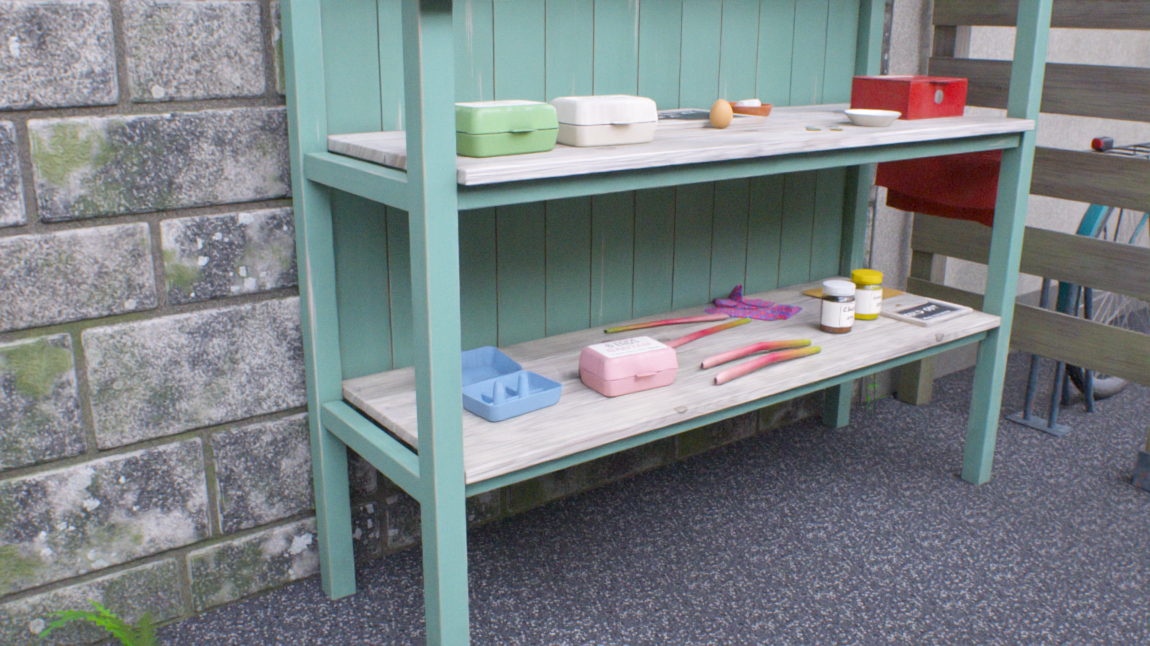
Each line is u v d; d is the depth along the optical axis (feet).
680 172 5.179
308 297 5.624
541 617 6.025
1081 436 8.699
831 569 6.569
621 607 6.134
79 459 5.366
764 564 6.630
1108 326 7.727
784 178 7.860
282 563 6.223
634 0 6.593
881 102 6.844
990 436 7.681
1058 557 6.706
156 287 5.400
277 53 5.465
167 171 5.264
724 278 7.716
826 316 6.895
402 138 5.425
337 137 5.463
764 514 7.307
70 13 4.808
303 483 6.179
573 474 7.509
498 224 6.379
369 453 5.333
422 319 4.507
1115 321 12.116
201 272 5.510
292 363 5.948
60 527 5.359
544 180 4.688
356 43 5.540
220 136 5.385
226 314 5.639
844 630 5.902
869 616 6.042
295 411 6.064
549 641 5.790
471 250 6.306
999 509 7.382
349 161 5.071
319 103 5.376
